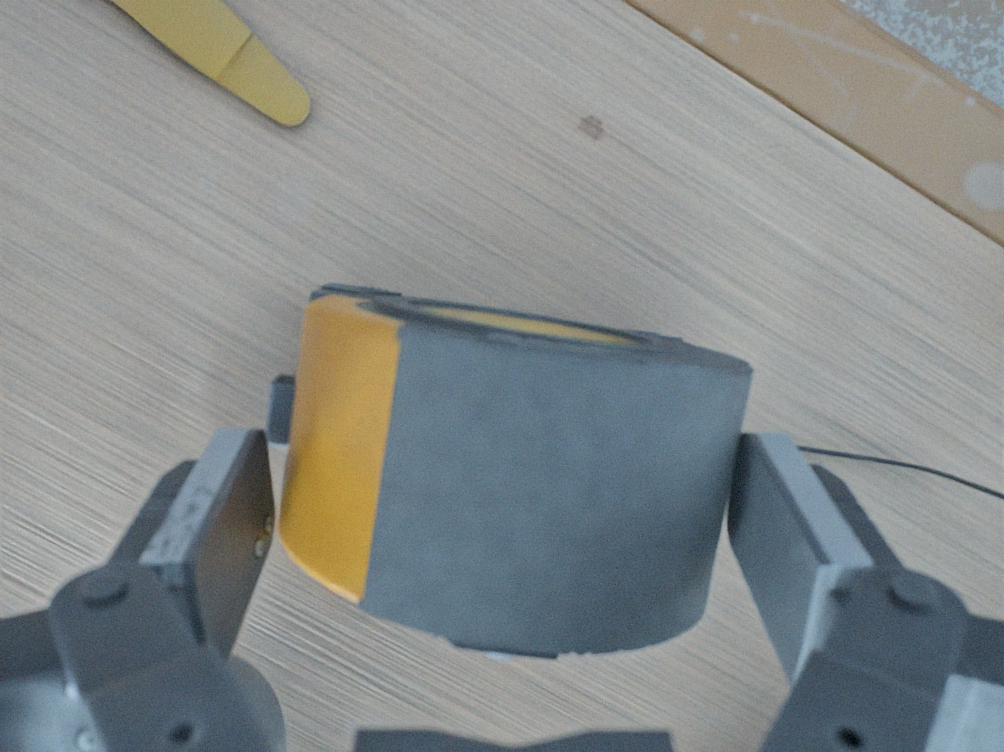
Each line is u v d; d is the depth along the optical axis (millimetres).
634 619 124
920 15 204
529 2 186
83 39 183
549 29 187
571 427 115
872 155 194
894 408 201
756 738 212
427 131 189
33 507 197
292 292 192
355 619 204
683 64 189
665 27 189
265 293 192
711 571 141
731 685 209
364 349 122
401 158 189
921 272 197
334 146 188
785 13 189
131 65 184
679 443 122
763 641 208
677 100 190
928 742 74
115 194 188
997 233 197
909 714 77
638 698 209
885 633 94
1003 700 94
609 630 122
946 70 207
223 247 190
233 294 192
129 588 99
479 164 190
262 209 190
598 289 195
